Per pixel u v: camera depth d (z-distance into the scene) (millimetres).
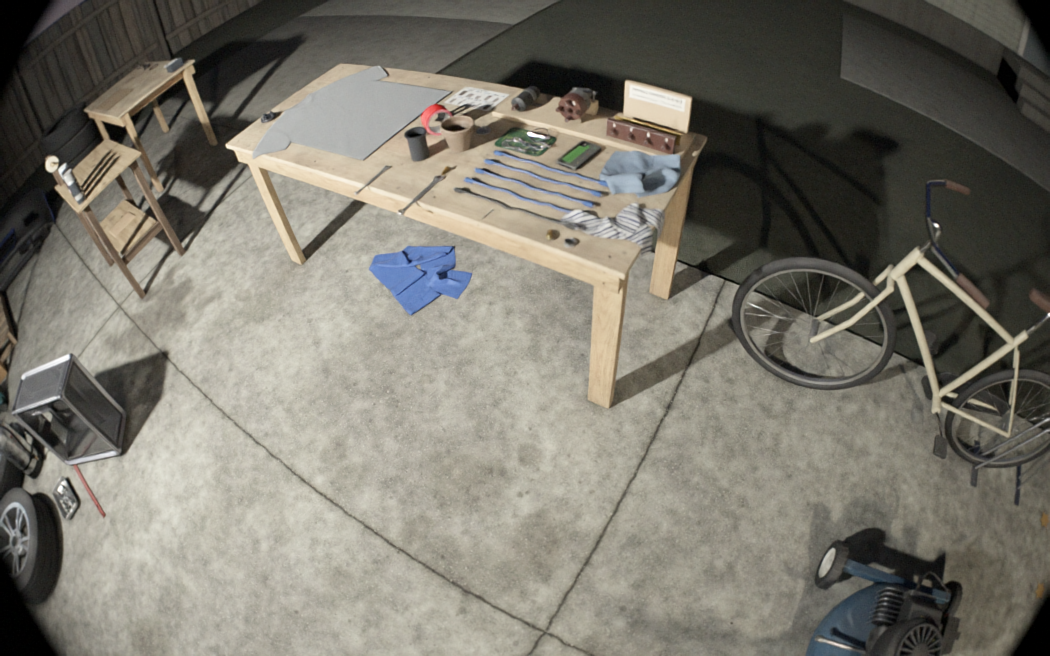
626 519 1745
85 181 2106
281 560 1667
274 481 1869
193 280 2606
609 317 1609
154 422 2035
